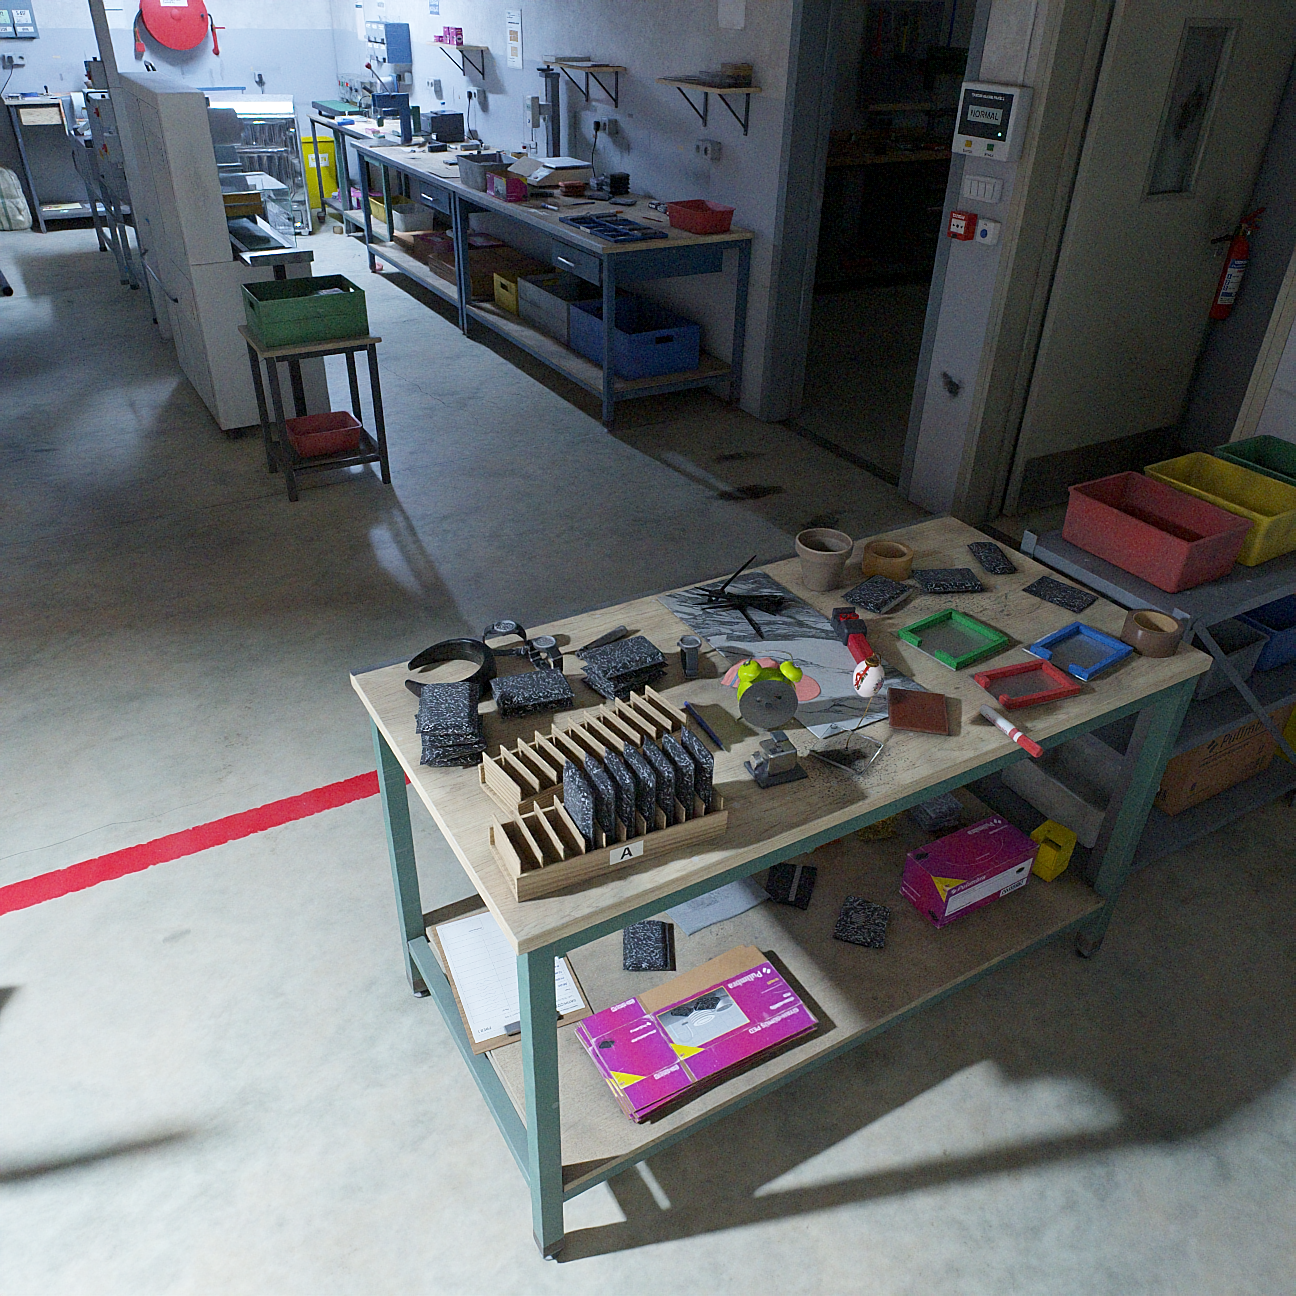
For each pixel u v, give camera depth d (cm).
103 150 607.7
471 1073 190.8
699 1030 190.8
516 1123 179.8
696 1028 191.1
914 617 204.1
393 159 649.1
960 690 183.4
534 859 140.7
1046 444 420.6
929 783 165.1
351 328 410.4
